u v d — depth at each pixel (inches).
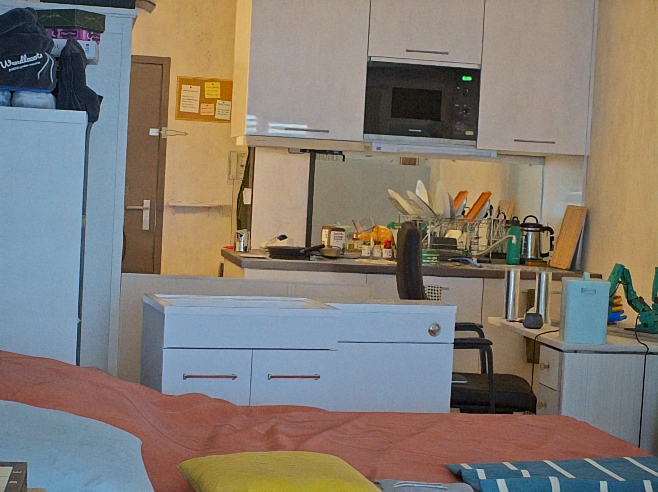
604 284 186.91
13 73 149.49
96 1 186.35
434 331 179.52
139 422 119.22
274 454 105.68
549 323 214.42
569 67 260.11
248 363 163.25
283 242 265.72
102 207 188.63
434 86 254.57
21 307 153.06
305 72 249.44
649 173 234.43
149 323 169.48
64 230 153.50
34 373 122.83
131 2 187.36
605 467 124.13
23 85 150.85
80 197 153.63
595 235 257.67
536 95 259.08
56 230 153.31
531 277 250.49
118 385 129.77
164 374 159.91
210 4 340.95
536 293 213.86
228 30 342.33
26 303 153.15
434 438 135.59
